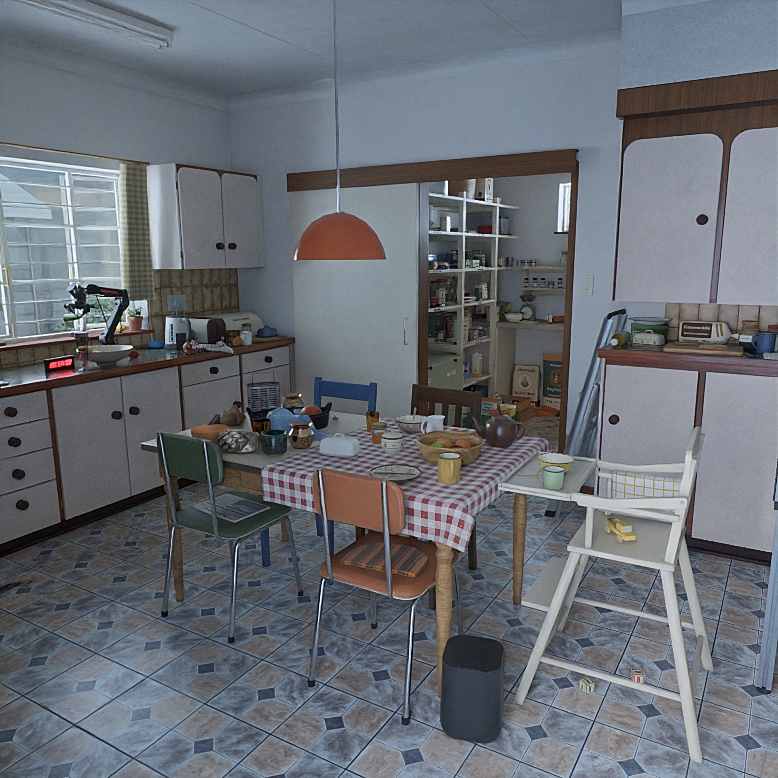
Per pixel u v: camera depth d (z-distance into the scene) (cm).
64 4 312.0
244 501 297.4
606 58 377.1
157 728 220.5
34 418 350.9
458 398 320.1
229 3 323.3
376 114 457.4
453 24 354.6
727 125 313.5
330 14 338.8
